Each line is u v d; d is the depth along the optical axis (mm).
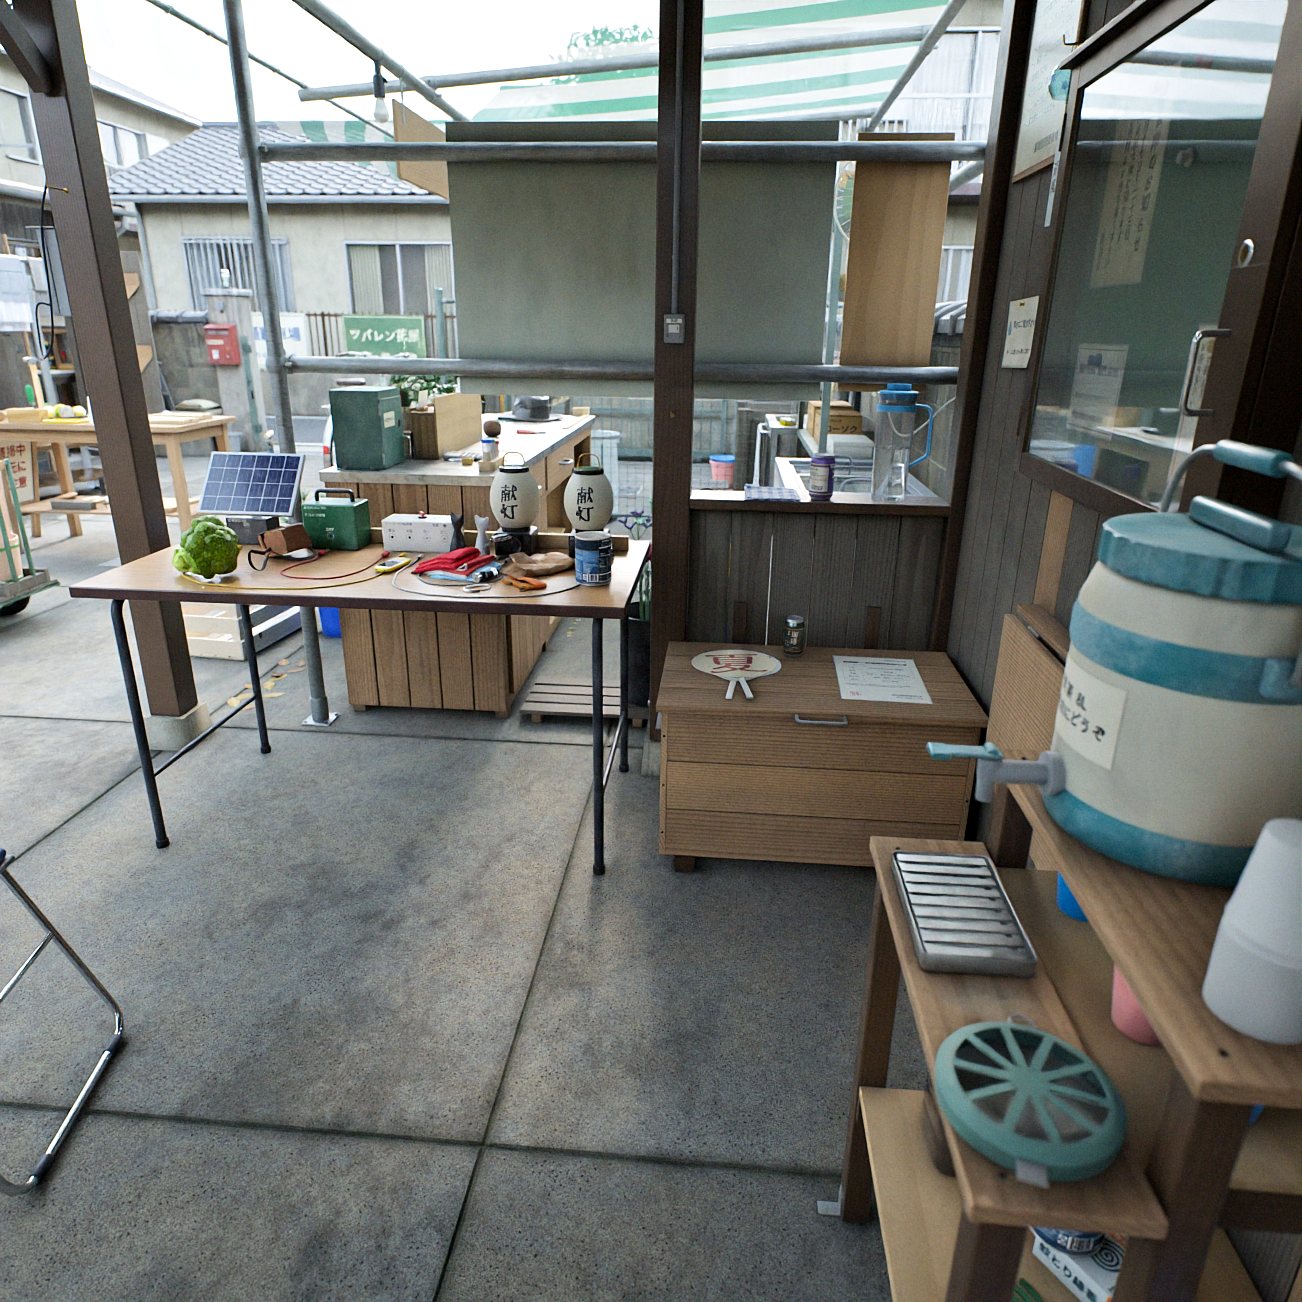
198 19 3009
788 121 2416
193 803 2537
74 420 4955
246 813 2490
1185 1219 690
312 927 2024
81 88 2292
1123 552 856
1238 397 1004
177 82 3008
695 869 2261
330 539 2398
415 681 3085
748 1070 1651
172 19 2963
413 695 3103
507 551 2367
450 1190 1414
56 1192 1402
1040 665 1606
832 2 3133
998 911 1023
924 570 2513
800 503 2416
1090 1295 984
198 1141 1493
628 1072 1643
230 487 2449
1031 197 1964
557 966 1912
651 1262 1310
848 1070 1654
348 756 2825
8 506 5071
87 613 4162
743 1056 1682
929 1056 837
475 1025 1748
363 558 2329
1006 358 2086
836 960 1942
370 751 2860
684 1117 1551
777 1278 1290
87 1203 1386
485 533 2337
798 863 2292
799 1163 1468
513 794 2610
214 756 2813
